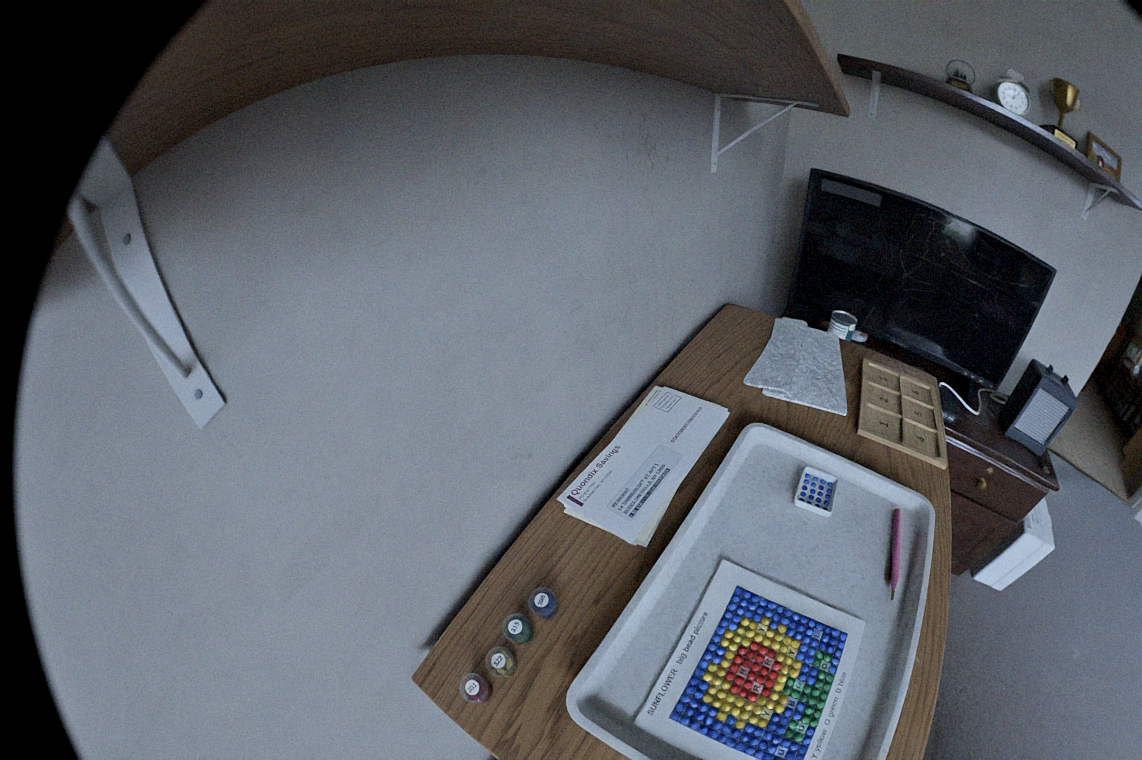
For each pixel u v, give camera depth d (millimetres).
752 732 264
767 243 1005
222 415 104
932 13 272
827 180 709
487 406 320
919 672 291
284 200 90
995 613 990
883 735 241
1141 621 751
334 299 152
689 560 379
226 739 91
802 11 93
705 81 308
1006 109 323
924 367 983
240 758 98
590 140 271
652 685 296
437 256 207
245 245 82
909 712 265
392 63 89
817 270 903
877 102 586
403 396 231
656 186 403
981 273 651
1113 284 459
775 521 410
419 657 321
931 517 389
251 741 115
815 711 271
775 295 1211
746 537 397
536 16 91
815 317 1002
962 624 985
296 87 51
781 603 343
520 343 327
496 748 250
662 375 590
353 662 234
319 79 59
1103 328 563
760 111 563
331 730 206
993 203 602
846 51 504
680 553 380
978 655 901
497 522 392
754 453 477
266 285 105
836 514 416
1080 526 1205
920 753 236
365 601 242
